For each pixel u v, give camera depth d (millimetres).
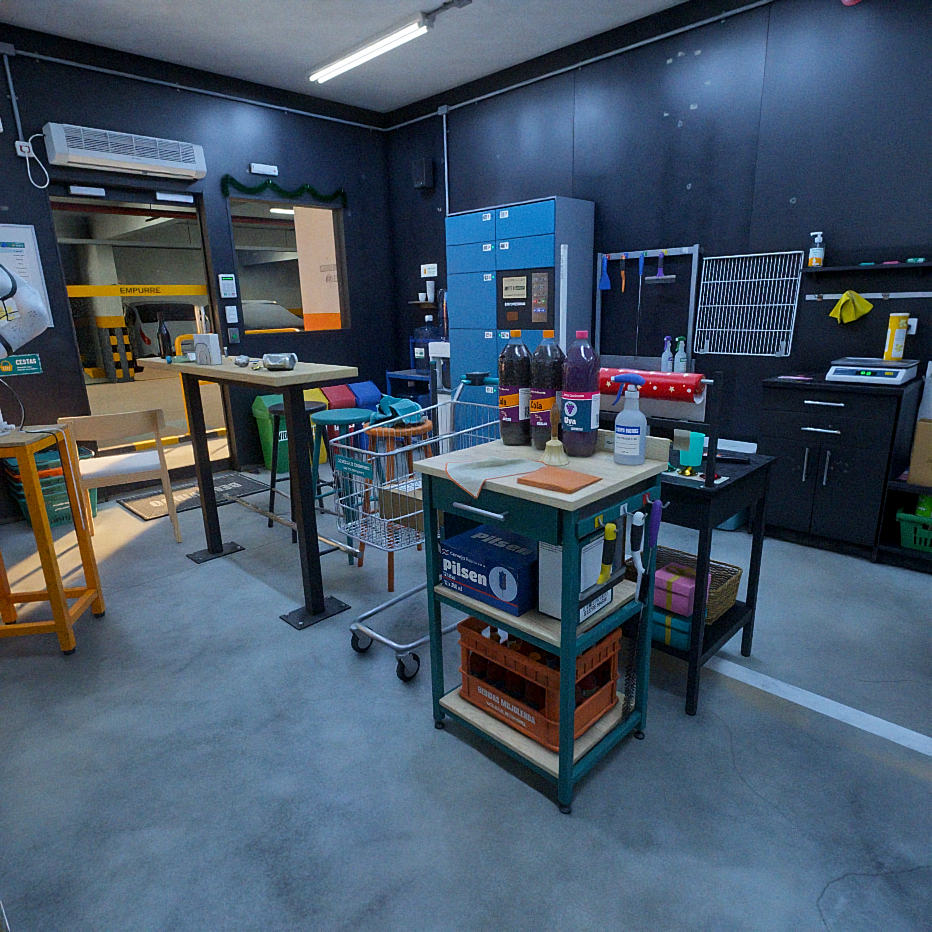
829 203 3179
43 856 1499
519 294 4152
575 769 1599
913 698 1982
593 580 1547
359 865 1450
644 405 1872
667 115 3659
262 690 2123
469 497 1578
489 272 4293
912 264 2909
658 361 4008
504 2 3405
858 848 1456
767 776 1681
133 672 2251
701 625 1845
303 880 1417
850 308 3097
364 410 3244
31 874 1452
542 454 1725
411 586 2867
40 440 2259
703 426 1713
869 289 3120
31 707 2068
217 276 4554
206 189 4395
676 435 1809
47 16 3411
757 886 1370
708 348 3775
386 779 1710
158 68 4053
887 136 2956
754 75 3296
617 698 1817
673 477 1853
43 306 2184
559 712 1600
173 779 1733
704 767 1719
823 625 2429
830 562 2989
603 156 3997
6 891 1411
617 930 1284
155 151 3965
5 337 2186
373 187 5376
